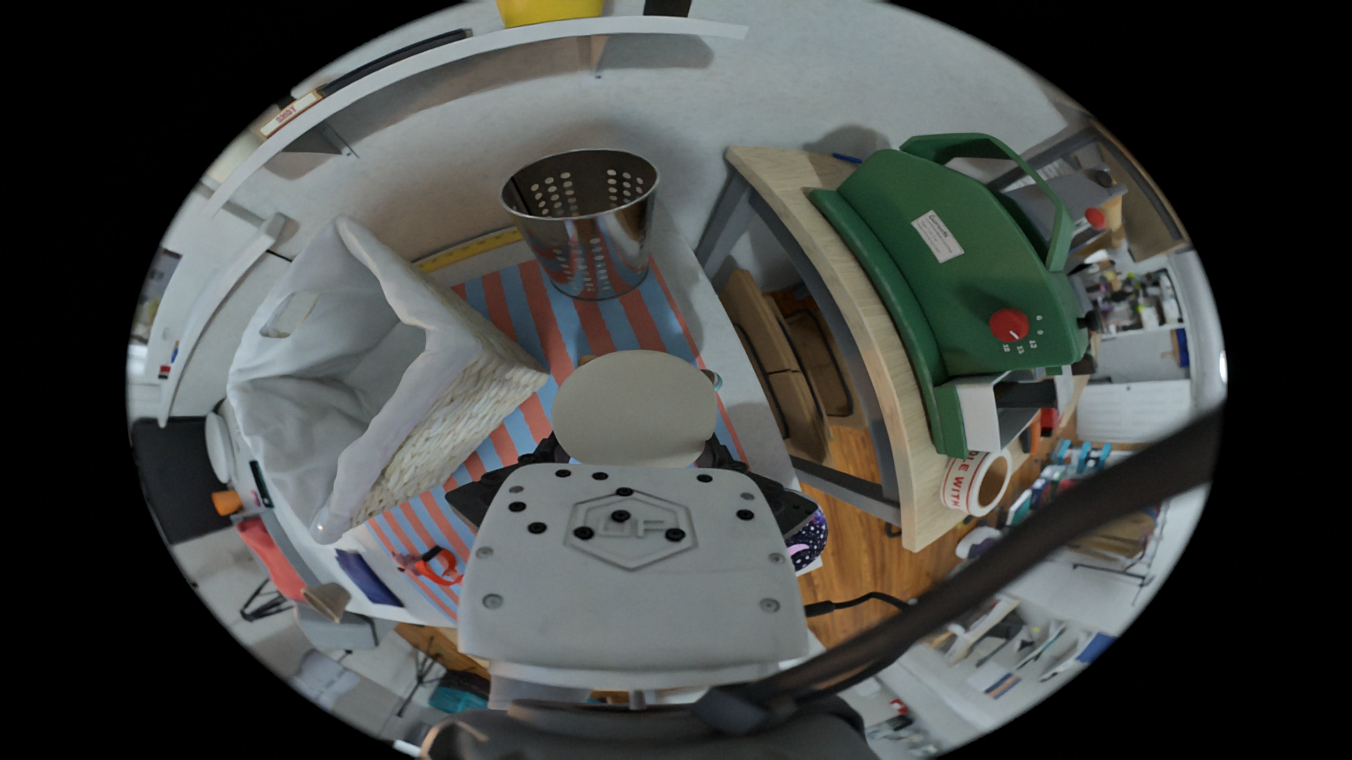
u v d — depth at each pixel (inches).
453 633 11.14
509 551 2.53
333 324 7.47
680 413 6.61
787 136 9.55
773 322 23.60
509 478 4.00
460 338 4.91
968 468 8.85
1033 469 58.28
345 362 9.27
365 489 4.68
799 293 44.79
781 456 13.94
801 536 8.45
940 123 5.47
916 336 8.98
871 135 8.61
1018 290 4.83
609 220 6.74
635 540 3.03
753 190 12.50
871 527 46.87
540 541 2.77
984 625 22.32
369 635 10.75
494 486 4.65
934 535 9.90
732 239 18.99
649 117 7.36
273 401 5.04
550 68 2.95
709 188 14.83
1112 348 46.12
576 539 2.89
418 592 10.58
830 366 32.07
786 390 25.59
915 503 9.76
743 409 13.83
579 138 7.97
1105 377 54.04
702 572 2.56
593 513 3.45
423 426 6.02
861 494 15.16
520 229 7.13
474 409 8.37
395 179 5.84
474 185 8.87
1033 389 6.72
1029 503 48.46
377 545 10.58
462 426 8.37
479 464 12.13
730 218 15.69
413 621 9.92
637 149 9.77
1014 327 5.18
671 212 17.21
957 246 6.07
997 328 5.80
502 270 12.74
